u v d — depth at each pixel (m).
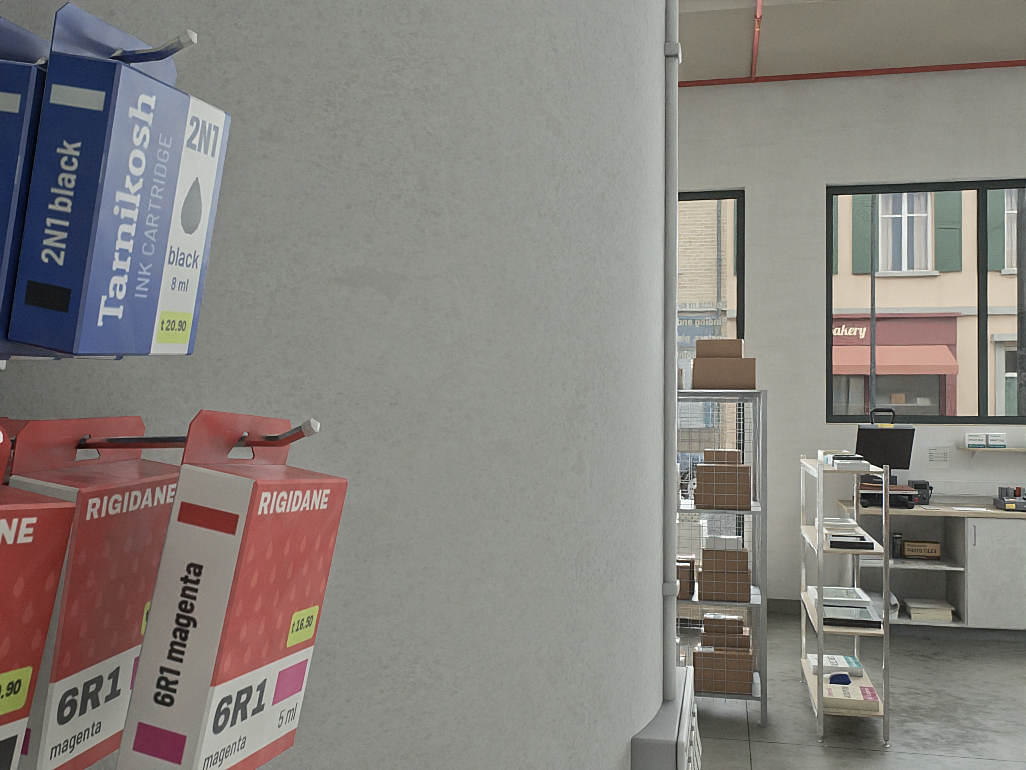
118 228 0.339
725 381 5.083
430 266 0.821
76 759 0.344
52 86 0.328
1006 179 7.304
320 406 0.788
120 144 0.331
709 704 5.162
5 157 0.332
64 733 0.334
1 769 0.287
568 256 0.905
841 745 4.548
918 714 5.018
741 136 7.606
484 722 0.839
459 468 0.830
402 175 0.812
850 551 4.602
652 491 1.048
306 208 0.788
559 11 0.900
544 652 0.879
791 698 5.279
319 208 0.790
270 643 0.339
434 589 0.818
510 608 0.856
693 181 7.678
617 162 0.968
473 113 0.842
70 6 0.334
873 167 7.394
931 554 7.005
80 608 0.332
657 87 1.072
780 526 7.483
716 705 5.146
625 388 0.979
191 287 0.392
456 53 0.834
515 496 0.860
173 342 0.387
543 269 0.883
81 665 0.338
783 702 5.206
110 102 0.324
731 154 7.620
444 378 0.824
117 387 0.778
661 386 1.094
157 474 0.371
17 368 0.798
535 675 0.872
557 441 0.892
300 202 0.787
